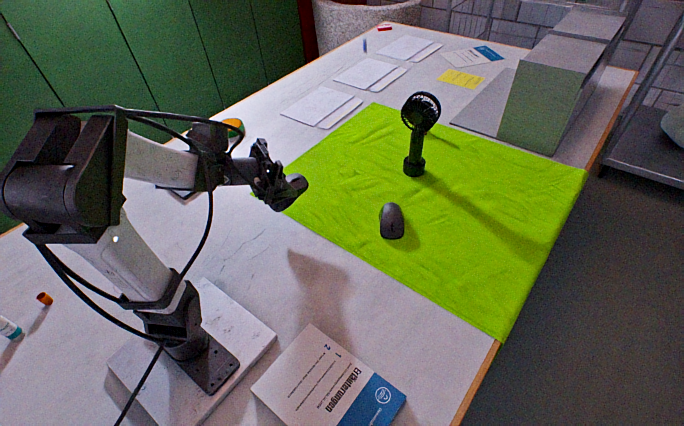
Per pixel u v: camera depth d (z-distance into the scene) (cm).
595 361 132.8
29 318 73.2
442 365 61.9
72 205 34.1
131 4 170.5
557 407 123.1
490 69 136.4
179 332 58.6
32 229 38.0
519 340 139.9
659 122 204.9
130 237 44.6
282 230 85.8
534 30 240.4
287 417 55.9
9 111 152.3
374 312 69.6
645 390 125.1
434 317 68.1
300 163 103.2
